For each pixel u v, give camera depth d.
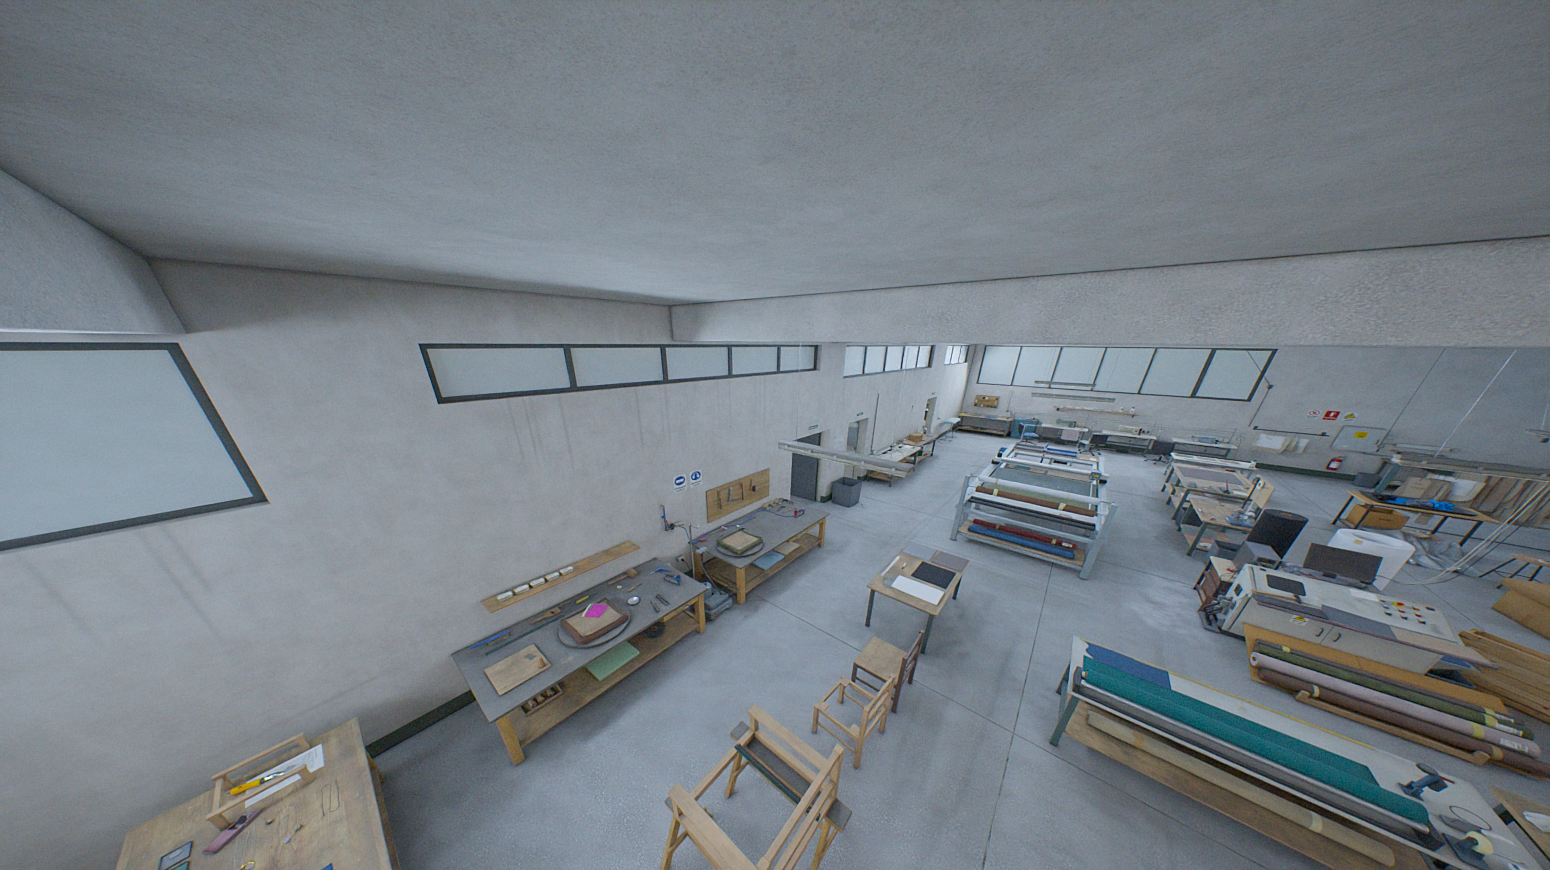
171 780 2.255
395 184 0.913
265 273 2.037
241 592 2.267
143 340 1.828
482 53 0.492
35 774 1.915
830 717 3.027
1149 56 0.485
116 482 1.930
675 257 1.678
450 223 1.217
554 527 3.624
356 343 2.351
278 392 2.174
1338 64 0.495
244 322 2.027
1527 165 0.762
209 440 2.105
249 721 2.434
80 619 1.896
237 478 2.211
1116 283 1.861
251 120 0.649
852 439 12.136
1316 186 0.871
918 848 2.500
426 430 2.717
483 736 3.177
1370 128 0.639
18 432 1.718
